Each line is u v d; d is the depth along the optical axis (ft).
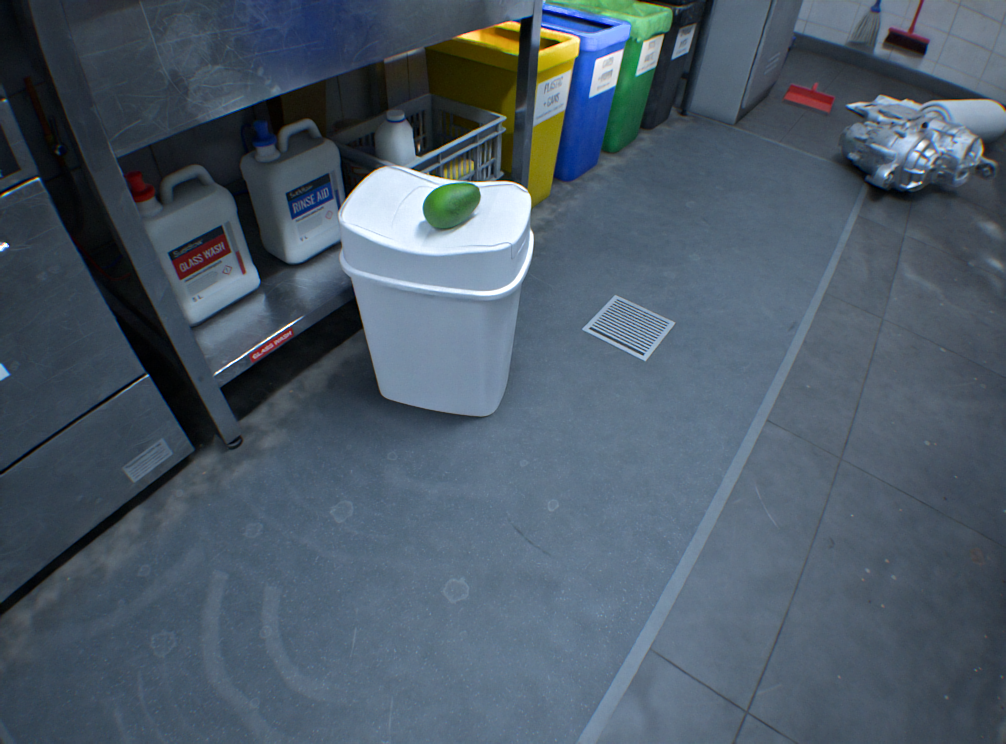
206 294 3.337
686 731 2.523
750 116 8.213
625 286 4.965
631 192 6.204
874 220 6.171
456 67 4.904
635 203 6.032
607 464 3.606
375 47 2.960
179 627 2.724
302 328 3.558
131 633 2.672
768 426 3.903
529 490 3.441
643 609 2.949
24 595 2.729
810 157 7.281
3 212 1.892
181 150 4.235
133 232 2.335
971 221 6.421
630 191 6.219
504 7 3.654
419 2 3.045
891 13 10.145
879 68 10.891
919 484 3.588
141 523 3.120
